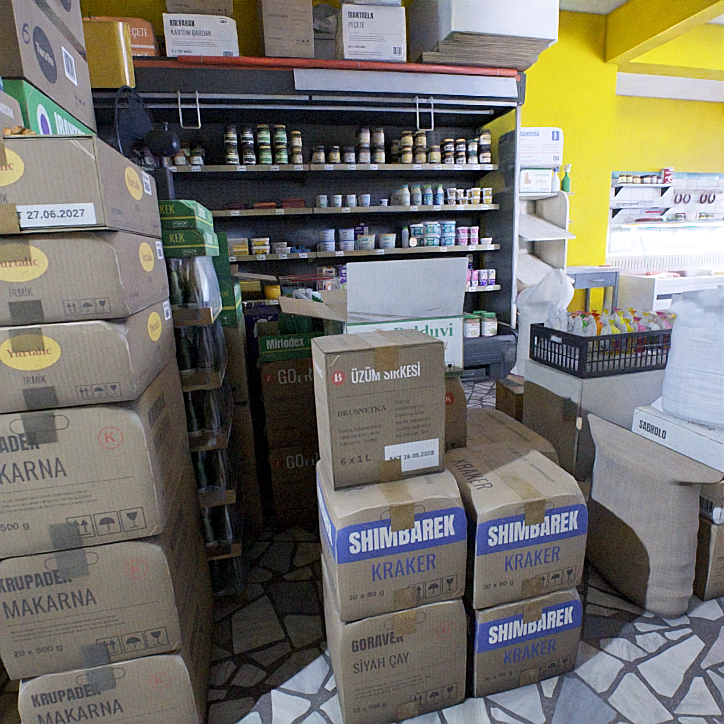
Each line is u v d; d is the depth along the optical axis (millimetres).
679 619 1231
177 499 988
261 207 3123
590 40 3939
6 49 1153
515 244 3341
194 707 934
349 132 3520
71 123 1491
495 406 2806
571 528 994
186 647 934
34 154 657
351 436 909
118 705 892
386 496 899
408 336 975
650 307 4043
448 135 3696
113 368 750
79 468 774
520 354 2458
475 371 3527
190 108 2951
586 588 1370
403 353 900
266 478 2155
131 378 760
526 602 1008
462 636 985
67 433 758
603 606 1296
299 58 2689
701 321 1277
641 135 6349
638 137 6345
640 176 6405
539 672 1066
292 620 1302
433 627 958
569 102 4020
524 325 2407
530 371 2266
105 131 3148
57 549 796
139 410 798
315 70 2735
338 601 899
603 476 1347
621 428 1364
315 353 969
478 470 1093
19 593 798
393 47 2754
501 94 2990
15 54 1160
